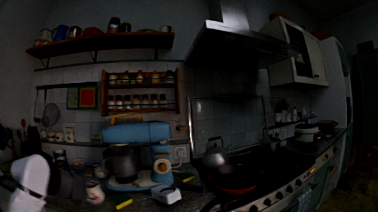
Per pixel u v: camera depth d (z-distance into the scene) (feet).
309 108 4.838
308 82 3.309
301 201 1.492
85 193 0.847
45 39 1.807
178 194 1.440
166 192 1.453
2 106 0.897
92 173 1.933
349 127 3.414
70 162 1.872
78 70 2.535
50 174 0.541
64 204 0.857
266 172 2.213
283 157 2.730
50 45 1.776
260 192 1.618
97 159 2.338
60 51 2.185
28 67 1.779
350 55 4.745
